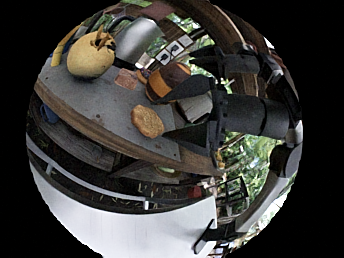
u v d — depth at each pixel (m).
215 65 0.128
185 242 0.062
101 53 0.054
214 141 0.084
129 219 0.065
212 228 0.116
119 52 0.148
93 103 0.087
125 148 0.110
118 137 0.100
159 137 0.166
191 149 0.115
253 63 0.061
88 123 0.073
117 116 0.113
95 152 0.398
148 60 1.602
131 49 0.157
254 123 0.055
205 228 0.122
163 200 0.461
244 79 0.278
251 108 0.053
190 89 0.069
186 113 0.346
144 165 0.232
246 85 0.299
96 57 0.052
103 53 0.056
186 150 0.229
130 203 0.560
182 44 0.296
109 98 0.116
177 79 0.154
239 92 0.448
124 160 0.298
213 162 0.400
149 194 0.767
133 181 0.742
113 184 0.573
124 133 0.109
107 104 0.107
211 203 0.237
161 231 0.073
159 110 0.234
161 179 0.682
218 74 0.156
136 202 0.607
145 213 0.091
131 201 0.582
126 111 0.134
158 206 0.726
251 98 0.054
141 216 0.080
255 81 0.192
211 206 0.224
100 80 0.113
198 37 0.250
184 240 0.067
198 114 0.322
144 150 0.122
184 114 0.353
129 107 0.145
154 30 0.117
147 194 0.751
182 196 1.077
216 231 0.085
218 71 0.152
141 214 0.083
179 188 1.146
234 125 0.076
